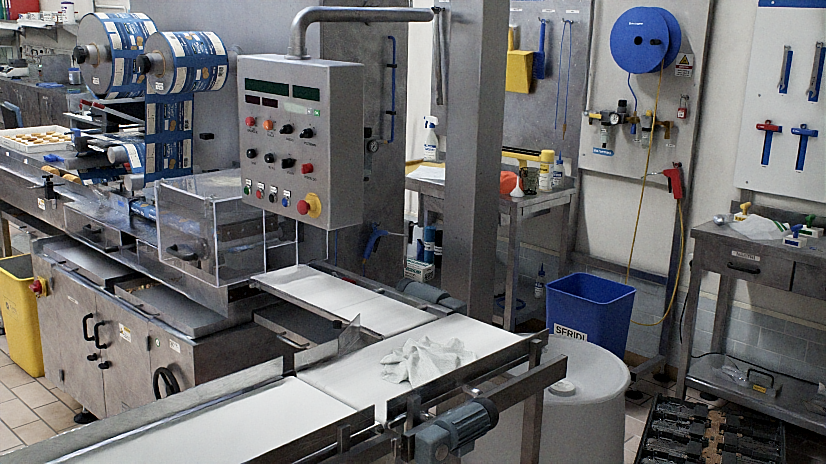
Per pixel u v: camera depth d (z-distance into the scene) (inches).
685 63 138.27
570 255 162.78
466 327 85.37
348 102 79.31
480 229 100.55
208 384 67.36
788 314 135.40
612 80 148.75
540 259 170.05
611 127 150.67
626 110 146.45
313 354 75.29
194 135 124.29
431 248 182.92
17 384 145.04
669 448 119.10
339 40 101.41
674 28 136.14
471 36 94.05
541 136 162.28
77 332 120.52
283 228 107.03
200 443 62.04
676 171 141.22
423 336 80.79
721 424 125.05
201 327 97.39
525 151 161.37
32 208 147.18
